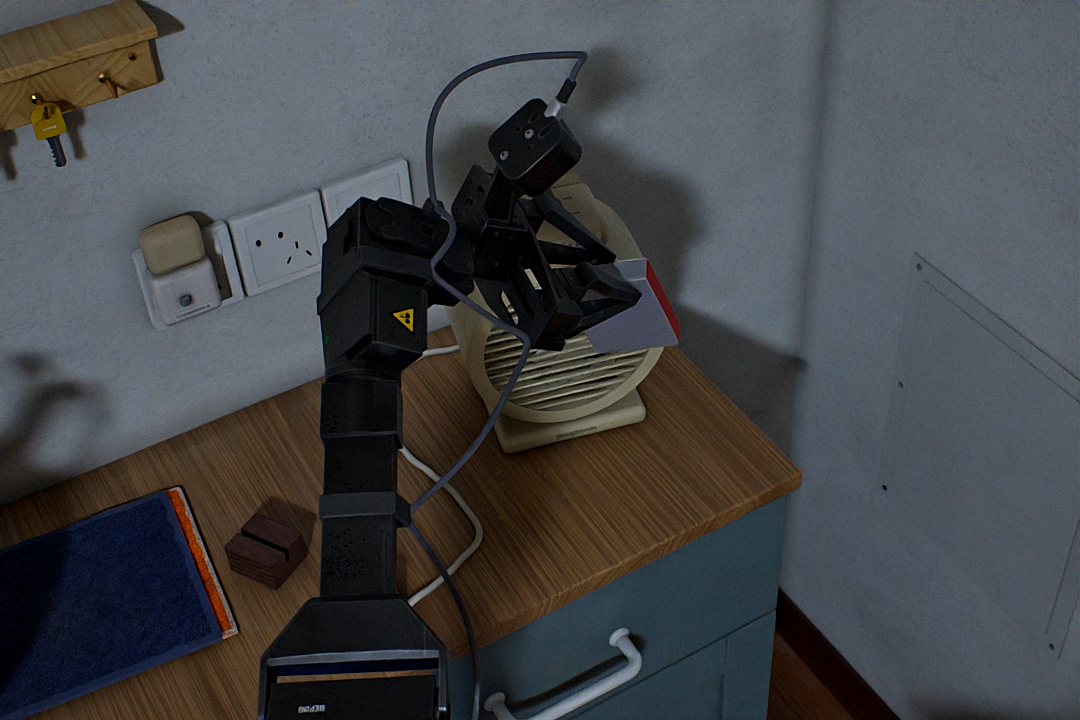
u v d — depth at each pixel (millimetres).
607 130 1421
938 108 1397
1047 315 1370
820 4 1477
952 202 1432
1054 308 1358
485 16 1267
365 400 845
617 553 1226
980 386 1498
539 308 931
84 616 1185
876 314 1623
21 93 1071
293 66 1195
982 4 1291
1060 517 1462
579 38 1337
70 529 1256
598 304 1003
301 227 1283
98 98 1105
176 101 1157
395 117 1278
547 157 895
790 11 1460
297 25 1175
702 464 1299
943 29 1349
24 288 1180
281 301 1328
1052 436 1425
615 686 1256
